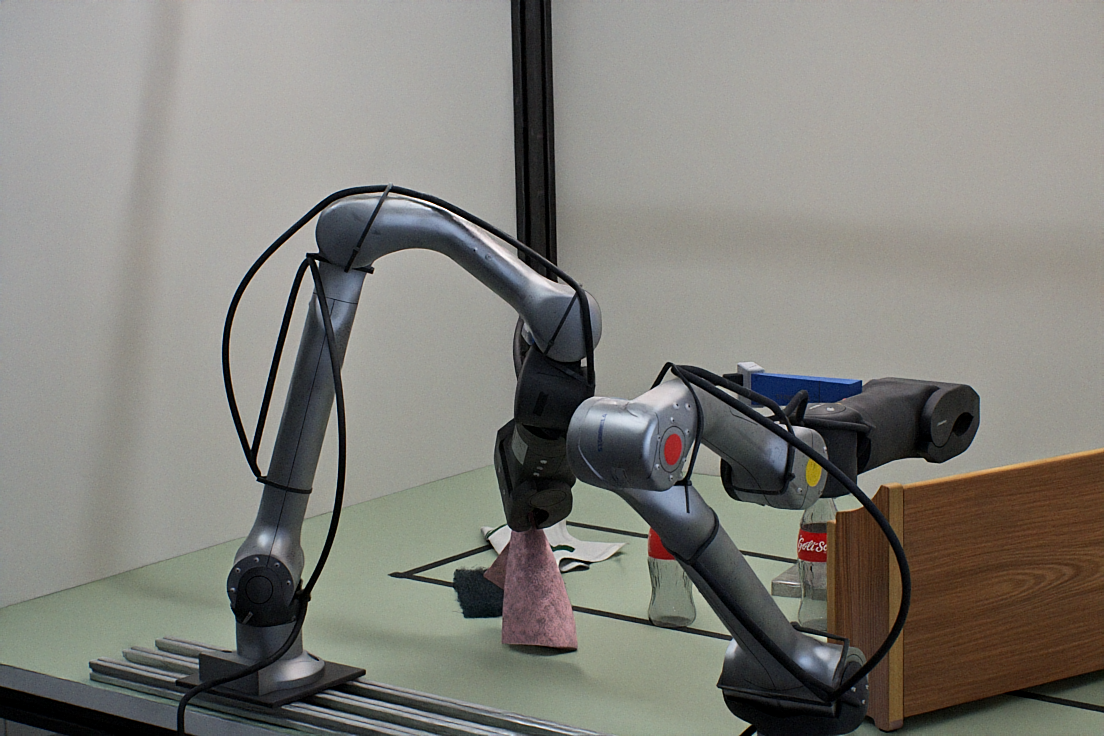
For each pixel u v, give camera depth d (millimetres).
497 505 3440
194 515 3234
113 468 3122
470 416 3630
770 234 3458
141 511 3164
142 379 3145
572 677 2701
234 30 3207
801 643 2208
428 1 3479
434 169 3521
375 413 3476
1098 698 2594
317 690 2602
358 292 2574
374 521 3370
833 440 2216
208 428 3238
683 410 1997
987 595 2543
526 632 2785
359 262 2532
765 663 2195
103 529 3119
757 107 3439
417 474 3554
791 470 2142
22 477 3014
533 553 2790
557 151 3653
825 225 3404
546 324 2542
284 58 3279
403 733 2474
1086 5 3131
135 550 3163
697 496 2060
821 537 2820
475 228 2553
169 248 3158
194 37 3157
